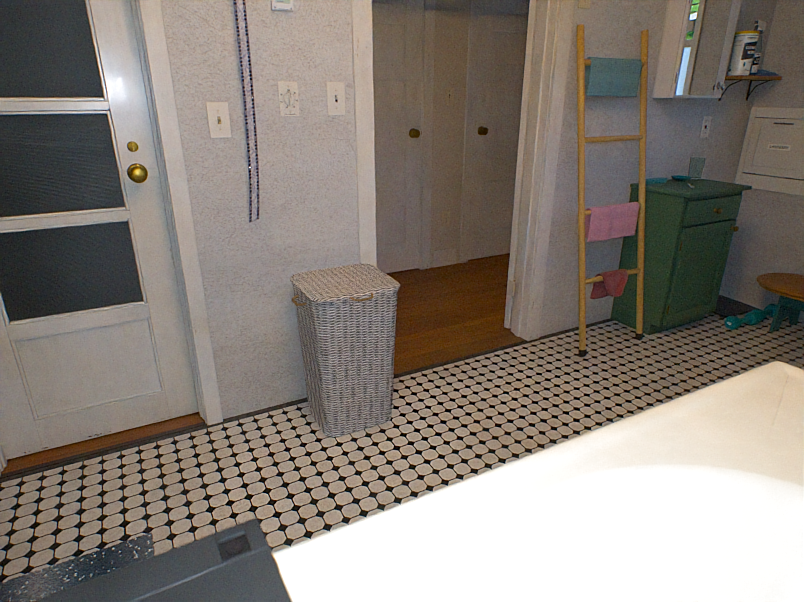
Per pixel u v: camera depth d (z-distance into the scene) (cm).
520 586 44.9
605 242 283.9
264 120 181.6
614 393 230.2
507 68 370.7
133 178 170.5
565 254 272.5
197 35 164.1
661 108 270.6
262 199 190.1
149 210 181.1
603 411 217.2
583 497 50.5
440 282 364.5
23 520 161.1
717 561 50.5
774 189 301.1
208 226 184.3
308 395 212.1
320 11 178.6
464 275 378.6
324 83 187.0
